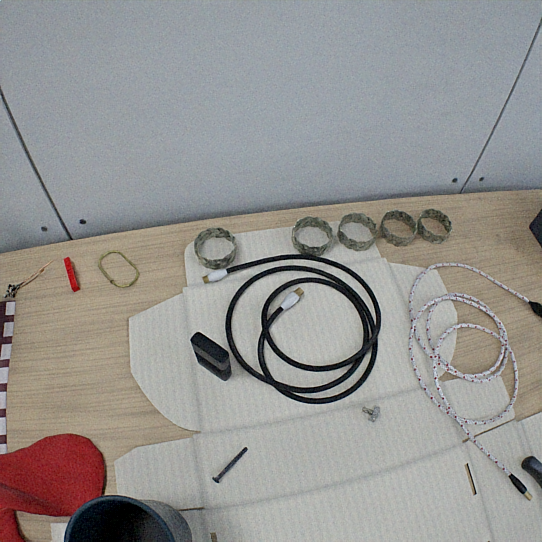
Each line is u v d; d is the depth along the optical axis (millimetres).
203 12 290
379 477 311
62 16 257
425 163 511
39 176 403
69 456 302
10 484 276
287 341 389
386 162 498
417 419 343
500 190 596
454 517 284
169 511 249
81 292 416
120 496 208
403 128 450
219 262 442
